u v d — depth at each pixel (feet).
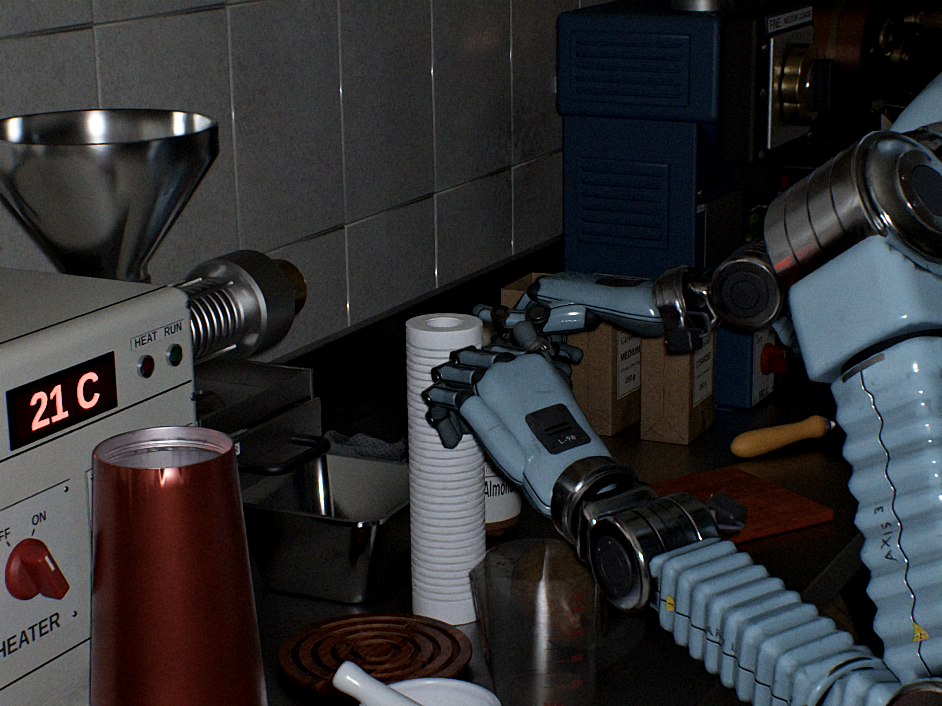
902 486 3.582
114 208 4.243
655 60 7.280
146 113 4.641
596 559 4.264
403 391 7.364
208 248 6.254
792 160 9.031
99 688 3.727
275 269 4.937
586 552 4.330
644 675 4.921
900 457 3.586
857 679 3.652
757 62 7.117
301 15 6.587
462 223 7.780
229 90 6.264
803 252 3.762
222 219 6.305
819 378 3.759
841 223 3.693
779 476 6.388
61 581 3.747
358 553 5.290
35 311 3.969
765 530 5.846
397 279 7.366
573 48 7.424
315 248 6.824
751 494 6.111
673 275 5.608
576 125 7.536
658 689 4.842
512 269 8.076
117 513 3.615
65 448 3.851
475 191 7.850
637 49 7.303
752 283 5.440
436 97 7.478
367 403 7.132
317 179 6.788
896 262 3.611
